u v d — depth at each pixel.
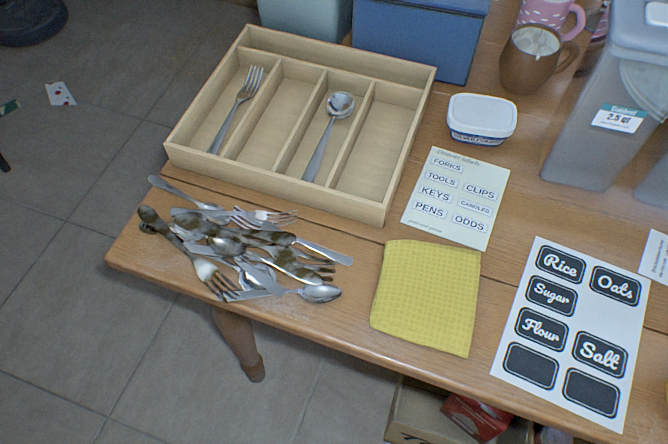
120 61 2.019
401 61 0.825
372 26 0.816
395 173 0.705
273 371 1.363
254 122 0.804
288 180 0.701
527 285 0.667
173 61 2.015
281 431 1.283
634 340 0.626
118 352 1.395
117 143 1.793
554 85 0.862
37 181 1.709
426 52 0.825
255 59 0.861
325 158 0.778
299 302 0.659
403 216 0.726
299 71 0.848
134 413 1.310
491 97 0.785
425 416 1.294
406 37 0.813
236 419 1.299
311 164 0.759
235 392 1.335
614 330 0.634
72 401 1.328
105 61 2.020
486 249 0.697
